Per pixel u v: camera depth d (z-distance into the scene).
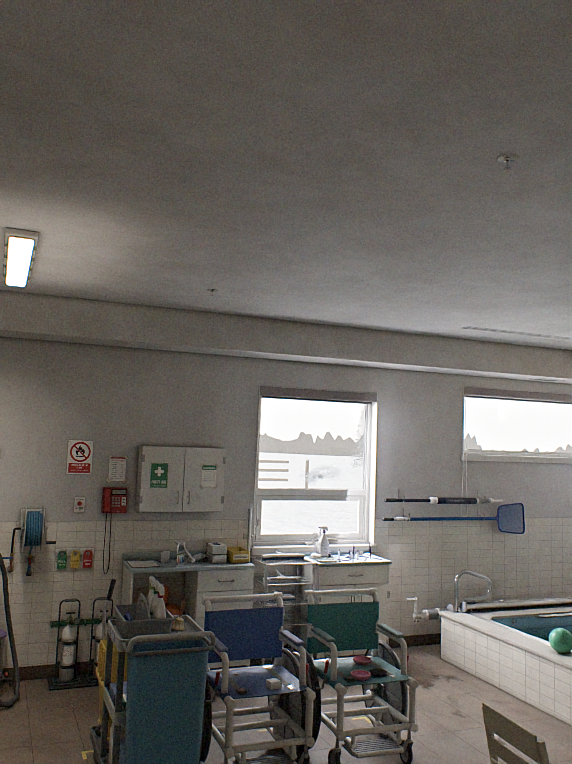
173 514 6.147
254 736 4.690
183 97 2.219
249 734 4.719
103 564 5.825
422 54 1.929
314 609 4.674
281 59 1.979
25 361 5.781
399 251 3.882
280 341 6.185
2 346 5.724
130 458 6.043
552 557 7.657
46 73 2.106
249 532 6.321
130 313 5.708
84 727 4.742
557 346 7.184
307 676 4.423
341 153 2.601
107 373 6.022
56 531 5.774
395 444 7.031
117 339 5.654
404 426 7.085
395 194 3.004
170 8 1.765
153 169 2.824
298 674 4.362
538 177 2.765
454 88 2.104
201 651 3.606
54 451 5.815
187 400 6.267
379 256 3.999
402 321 6.062
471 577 7.249
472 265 4.124
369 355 6.510
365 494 6.971
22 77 2.135
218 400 6.374
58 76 2.121
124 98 2.241
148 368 6.157
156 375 6.178
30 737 4.562
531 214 3.199
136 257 4.221
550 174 2.731
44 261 4.406
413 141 2.477
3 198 3.246
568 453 7.988
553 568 7.651
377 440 6.958
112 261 4.340
